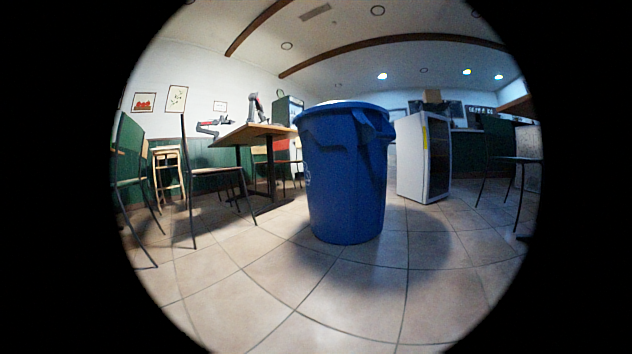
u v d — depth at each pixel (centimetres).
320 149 62.2
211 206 121.5
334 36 185.0
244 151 247.9
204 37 99.4
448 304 17.0
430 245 51.1
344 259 55.4
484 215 54.0
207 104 166.4
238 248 59.3
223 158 206.7
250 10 89.8
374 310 26.0
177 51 77.5
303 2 98.5
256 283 37.8
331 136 57.5
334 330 20.5
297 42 195.3
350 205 60.1
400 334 14.6
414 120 106.4
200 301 18.9
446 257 38.6
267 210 116.4
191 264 34.9
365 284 38.5
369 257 54.4
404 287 32.3
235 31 121.9
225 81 188.0
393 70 293.5
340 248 64.4
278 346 13.4
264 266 48.9
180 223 69.3
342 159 59.3
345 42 202.8
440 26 95.8
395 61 250.4
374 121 57.8
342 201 61.8
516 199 44.1
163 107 93.5
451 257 37.1
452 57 162.8
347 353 12.2
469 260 29.5
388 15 115.1
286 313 26.2
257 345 12.0
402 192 133.6
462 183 143.3
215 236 66.1
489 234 35.4
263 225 90.7
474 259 28.1
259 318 22.0
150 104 70.2
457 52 138.6
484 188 100.8
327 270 48.7
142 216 51.0
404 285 33.3
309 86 404.7
